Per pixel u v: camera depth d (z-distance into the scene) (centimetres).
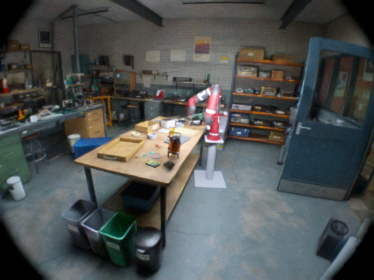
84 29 503.4
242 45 407.2
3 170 190.8
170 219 195.7
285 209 216.1
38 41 403.3
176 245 164.5
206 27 415.8
